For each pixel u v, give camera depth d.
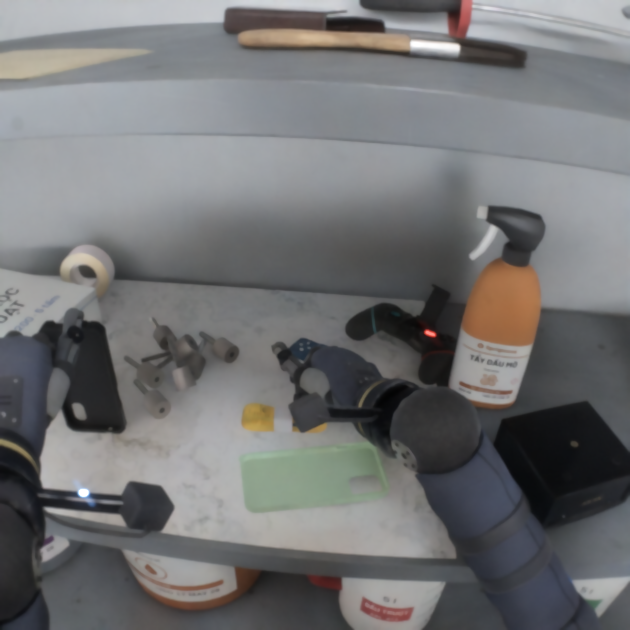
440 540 0.524
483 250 0.605
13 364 0.360
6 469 0.296
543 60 0.490
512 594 0.411
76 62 0.339
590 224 0.822
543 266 0.872
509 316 0.613
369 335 0.787
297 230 0.875
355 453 0.613
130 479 0.572
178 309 0.852
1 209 0.885
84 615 0.860
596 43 0.664
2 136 0.294
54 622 0.838
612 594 0.771
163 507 0.307
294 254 0.899
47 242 0.918
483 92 0.276
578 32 0.660
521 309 0.606
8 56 0.420
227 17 0.499
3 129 0.292
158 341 0.753
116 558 0.970
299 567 0.516
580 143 0.274
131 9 0.691
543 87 0.321
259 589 0.942
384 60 0.358
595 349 0.807
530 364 0.771
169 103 0.281
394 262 0.893
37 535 0.283
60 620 0.843
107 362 0.566
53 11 0.691
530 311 0.608
